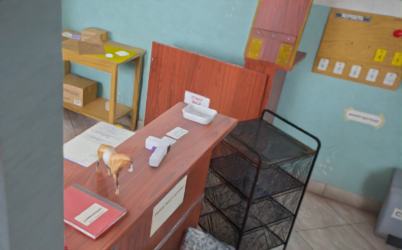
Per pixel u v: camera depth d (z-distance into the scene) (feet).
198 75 10.088
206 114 6.650
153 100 11.184
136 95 12.401
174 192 6.163
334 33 9.241
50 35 1.426
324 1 9.153
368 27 8.881
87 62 11.403
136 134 6.022
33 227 1.673
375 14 8.735
